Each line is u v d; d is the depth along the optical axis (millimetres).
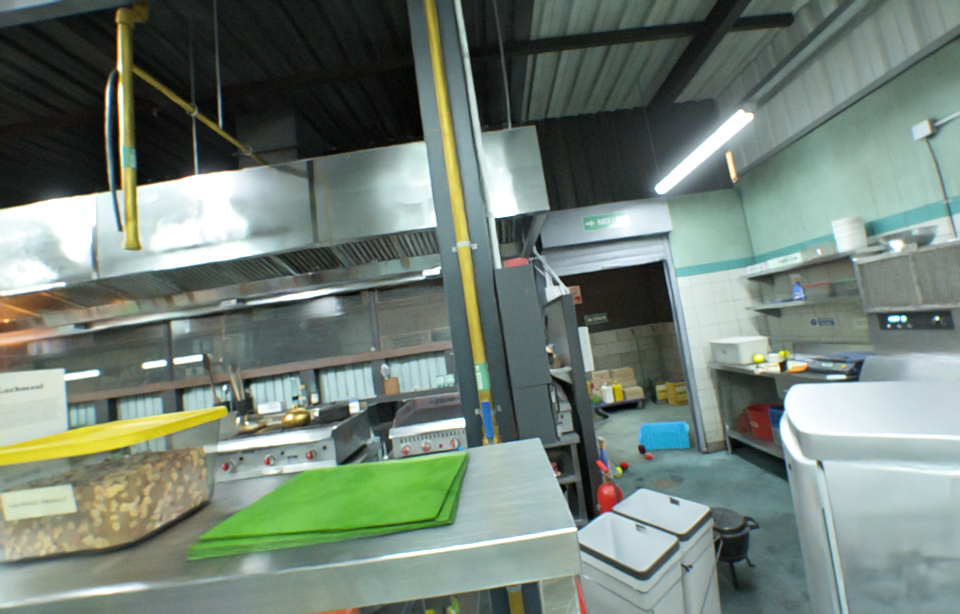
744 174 3462
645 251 3496
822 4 2438
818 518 1079
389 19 2281
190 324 10584
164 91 1209
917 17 1942
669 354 5577
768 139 3115
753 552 1917
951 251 1529
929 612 927
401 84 2855
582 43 2599
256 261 2868
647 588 1163
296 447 2398
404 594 217
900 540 962
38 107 2429
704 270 3457
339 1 2073
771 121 3077
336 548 236
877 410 1175
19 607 214
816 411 1268
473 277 928
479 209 982
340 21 2208
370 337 5817
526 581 218
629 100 3534
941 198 1930
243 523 272
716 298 3434
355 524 250
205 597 216
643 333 5848
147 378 5736
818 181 2664
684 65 2906
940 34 1842
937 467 926
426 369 3450
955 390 1228
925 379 1622
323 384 3432
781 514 2205
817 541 1084
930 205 1986
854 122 2331
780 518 2167
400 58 2580
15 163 2960
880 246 2220
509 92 3181
